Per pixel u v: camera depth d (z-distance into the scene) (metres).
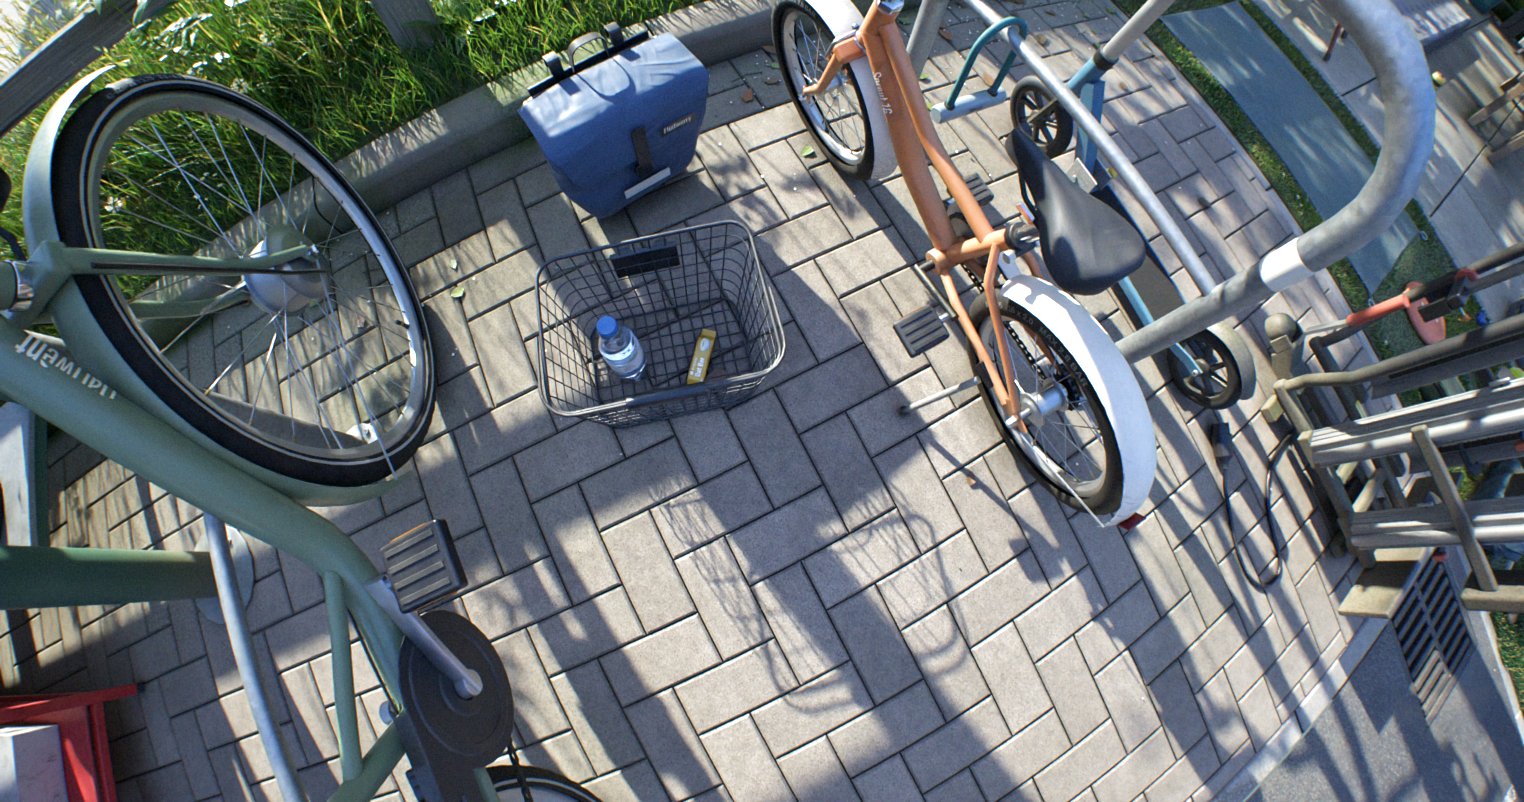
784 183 1.110
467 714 0.539
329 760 0.769
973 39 1.265
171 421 0.382
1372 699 0.755
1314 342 0.916
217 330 1.019
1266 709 0.777
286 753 0.441
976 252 0.734
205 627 0.823
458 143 1.065
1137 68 1.269
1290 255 0.460
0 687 0.723
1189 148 1.184
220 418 0.443
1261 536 0.887
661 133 0.872
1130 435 0.556
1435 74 1.328
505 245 1.070
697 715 0.820
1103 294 1.045
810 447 0.953
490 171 1.127
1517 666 0.718
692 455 0.948
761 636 0.860
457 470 0.936
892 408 0.974
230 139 0.945
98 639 0.791
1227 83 1.273
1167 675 0.815
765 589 0.883
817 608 0.874
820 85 0.843
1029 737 0.796
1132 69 1.265
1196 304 0.626
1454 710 0.717
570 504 0.921
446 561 0.488
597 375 0.983
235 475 0.431
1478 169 1.290
